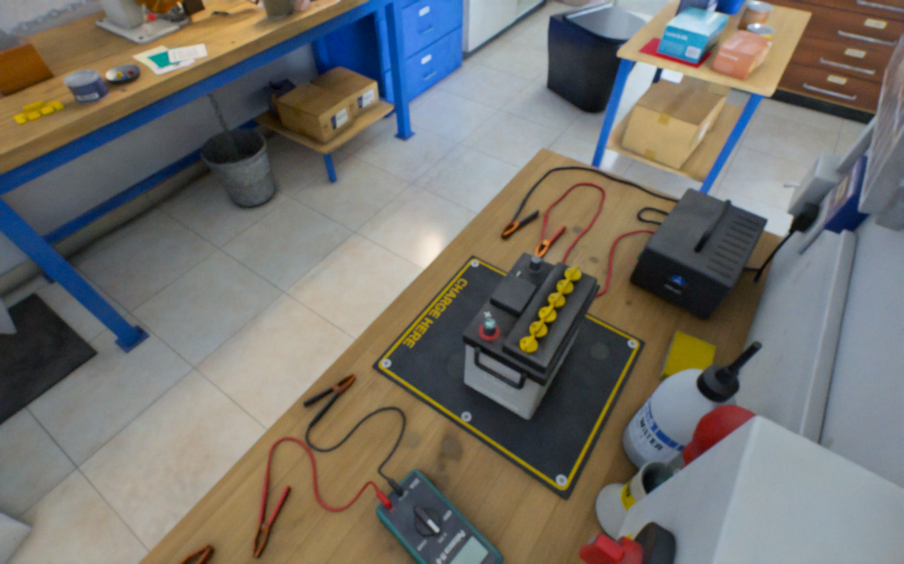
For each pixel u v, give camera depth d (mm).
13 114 1298
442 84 3078
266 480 634
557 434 676
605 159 2521
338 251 2095
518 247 928
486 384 687
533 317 609
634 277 843
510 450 662
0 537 1286
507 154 2561
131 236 2172
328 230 2184
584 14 2574
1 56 1317
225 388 1661
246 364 1723
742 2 2057
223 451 1515
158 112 1469
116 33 1629
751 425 257
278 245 2123
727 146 1893
